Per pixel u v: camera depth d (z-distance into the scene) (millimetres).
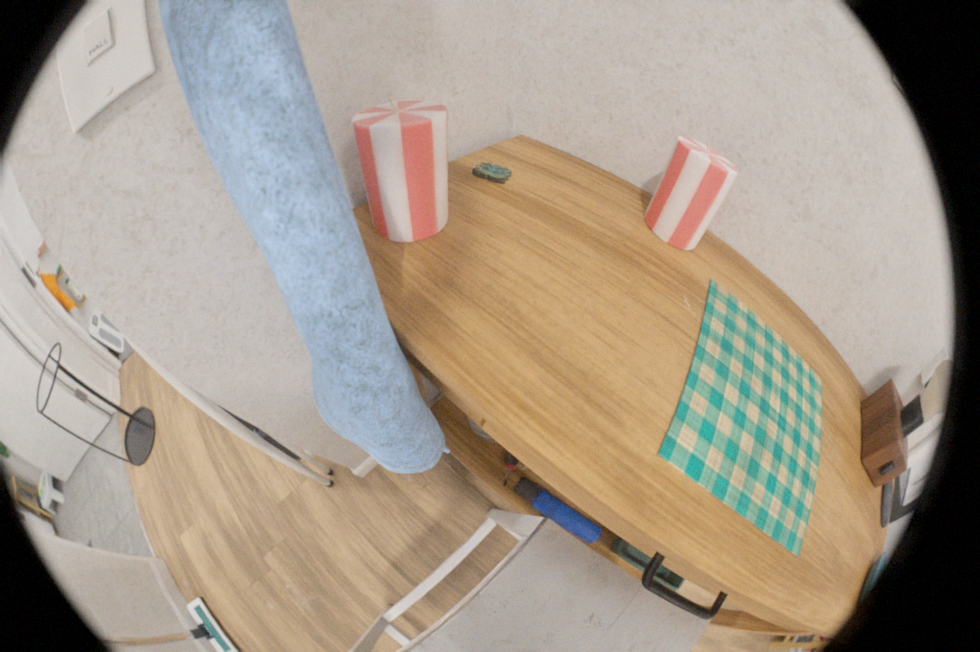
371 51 189
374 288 155
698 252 253
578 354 181
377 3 155
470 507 765
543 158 349
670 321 198
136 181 106
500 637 183
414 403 211
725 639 296
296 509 714
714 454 133
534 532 264
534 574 229
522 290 211
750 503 108
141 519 501
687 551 101
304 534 669
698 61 170
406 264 224
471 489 799
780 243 213
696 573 99
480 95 319
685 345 185
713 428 144
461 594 600
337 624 497
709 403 155
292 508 714
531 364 177
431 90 266
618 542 495
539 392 166
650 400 161
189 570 463
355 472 739
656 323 197
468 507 765
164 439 751
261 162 88
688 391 161
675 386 166
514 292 210
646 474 134
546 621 193
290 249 110
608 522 206
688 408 154
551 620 193
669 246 254
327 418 211
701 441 140
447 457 857
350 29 160
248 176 93
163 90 85
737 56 131
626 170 328
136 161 98
